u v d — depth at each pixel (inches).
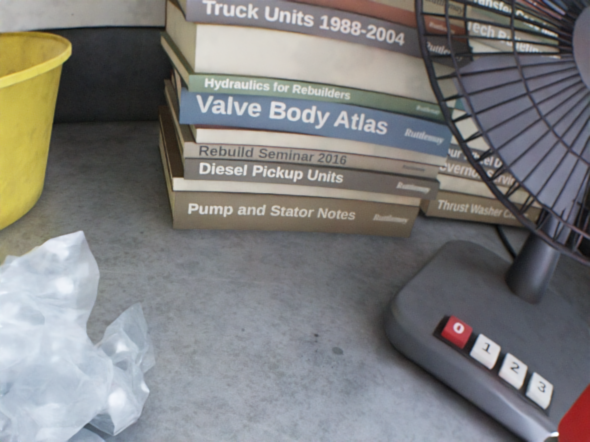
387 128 15.91
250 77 14.88
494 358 12.56
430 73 12.43
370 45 13.75
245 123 16.42
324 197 18.54
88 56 25.24
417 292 15.12
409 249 19.46
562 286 18.33
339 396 13.85
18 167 18.02
